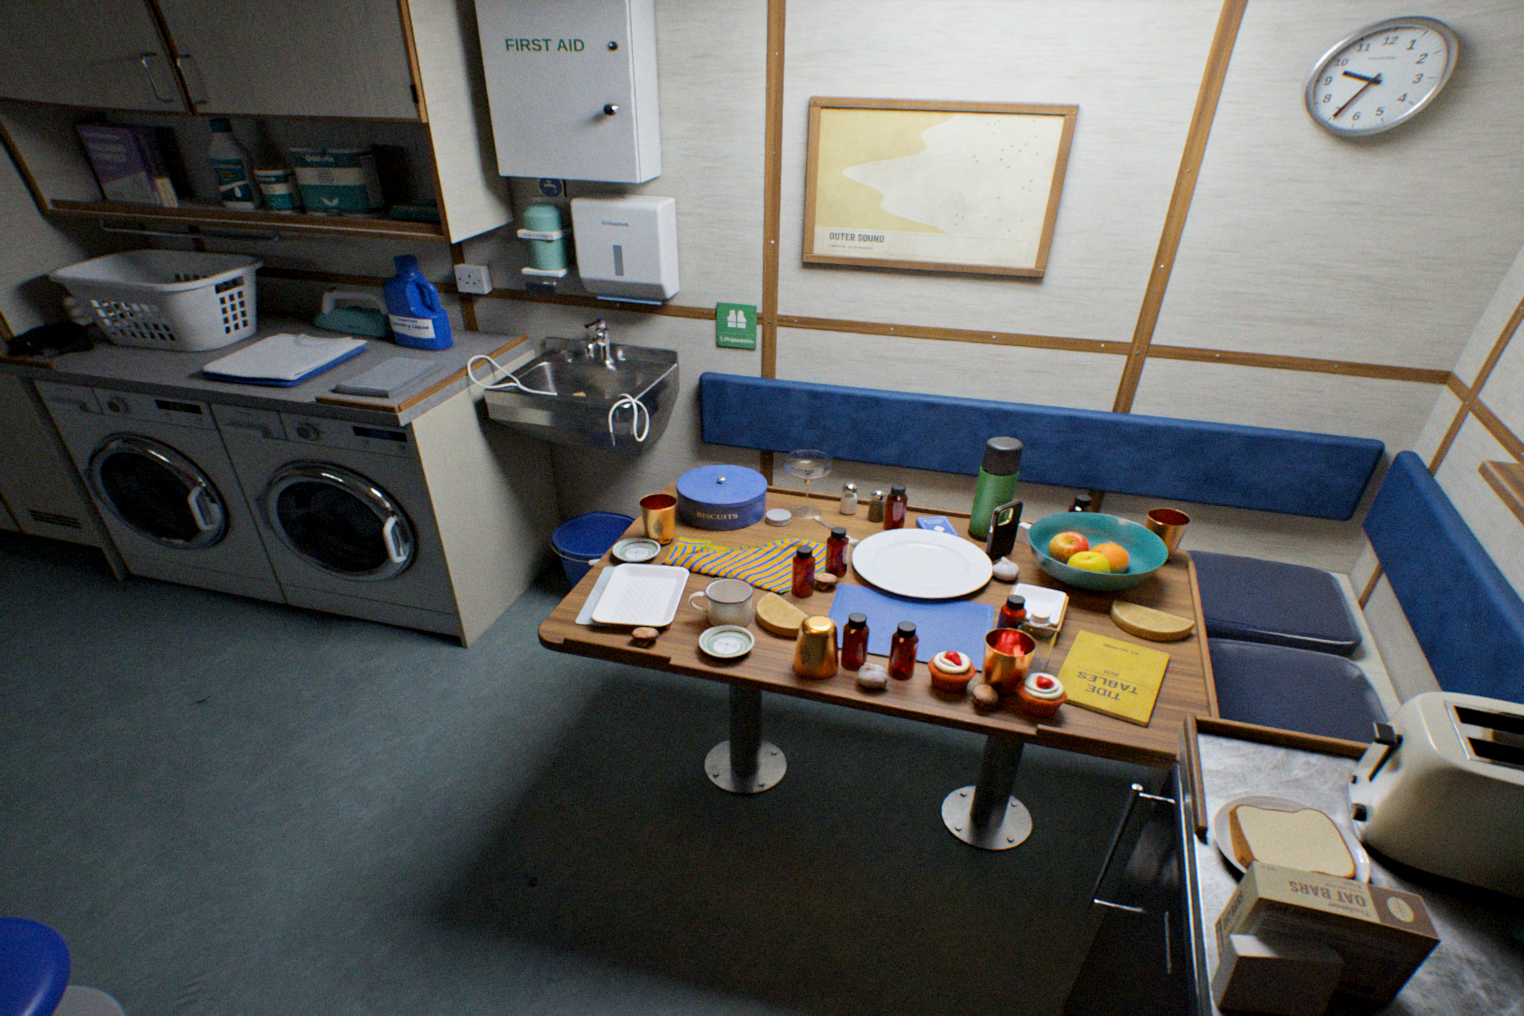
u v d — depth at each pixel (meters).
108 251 2.820
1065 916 1.935
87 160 2.664
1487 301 1.984
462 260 2.646
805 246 2.316
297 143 2.567
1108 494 2.503
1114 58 1.919
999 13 1.930
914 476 2.640
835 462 2.688
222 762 2.320
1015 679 1.513
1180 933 1.059
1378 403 2.169
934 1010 1.751
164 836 2.109
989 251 2.207
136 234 2.896
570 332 2.688
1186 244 2.089
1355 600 2.331
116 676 2.613
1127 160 2.024
